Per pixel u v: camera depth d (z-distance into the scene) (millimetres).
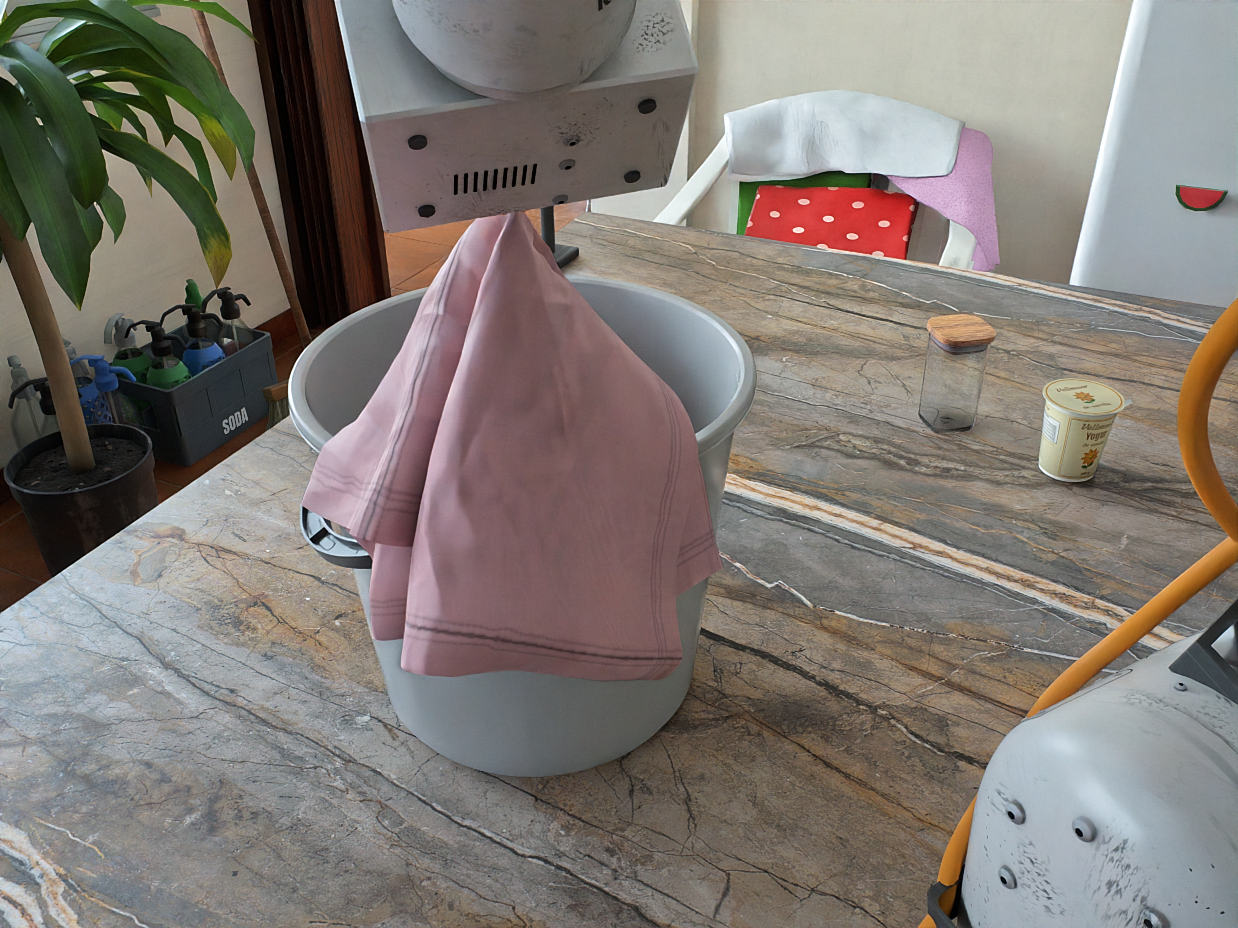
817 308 1343
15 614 858
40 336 1959
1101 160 1471
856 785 711
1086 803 295
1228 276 1463
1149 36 1373
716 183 2463
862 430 1094
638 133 384
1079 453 990
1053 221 2196
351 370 734
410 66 346
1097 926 301
